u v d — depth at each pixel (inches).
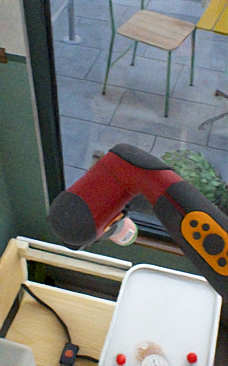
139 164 29.58
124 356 46.15
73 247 34.70
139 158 29.86
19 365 11.60
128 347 47.76
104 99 121.78
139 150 30.59
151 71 130.88
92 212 30.06
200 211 28.01
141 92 124.26
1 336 78.12
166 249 68.64
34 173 65.88
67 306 59.84
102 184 30.01
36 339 56.79
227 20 94.45
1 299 52.71
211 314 50.48
